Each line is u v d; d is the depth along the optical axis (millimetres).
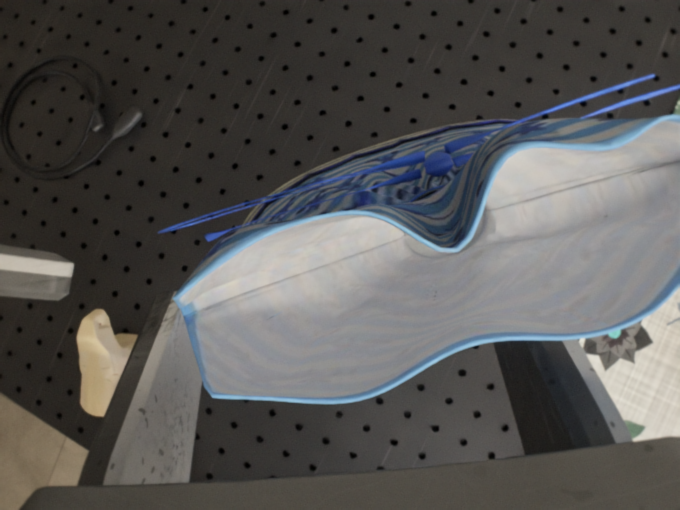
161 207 473
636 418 405
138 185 479
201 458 445
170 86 485
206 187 470
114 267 473
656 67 434
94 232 479
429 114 453
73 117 494
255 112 472
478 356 427
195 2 492
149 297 466
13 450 1291
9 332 479
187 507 66
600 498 62
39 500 69
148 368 105
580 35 445
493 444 418
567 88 441
